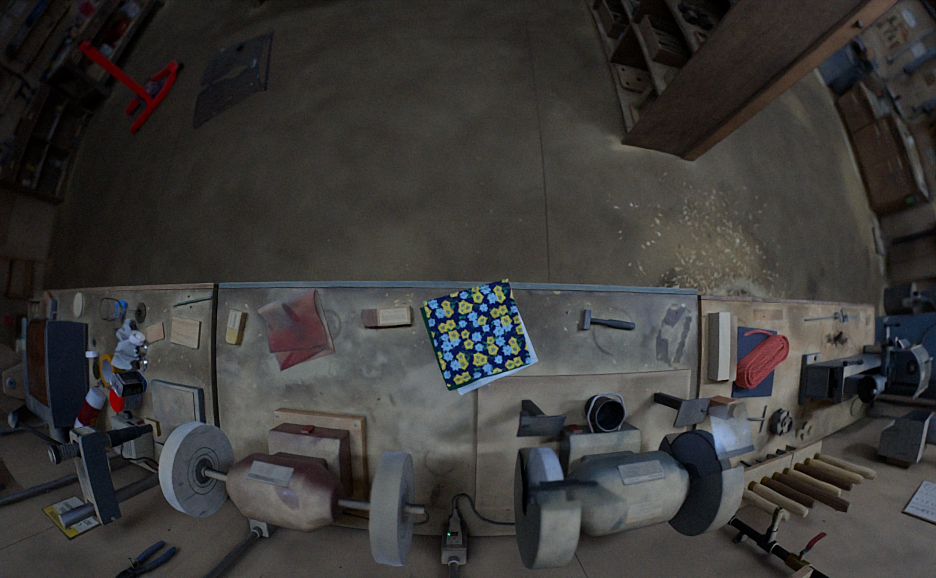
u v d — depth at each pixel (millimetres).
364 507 474
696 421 532
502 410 669
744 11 511
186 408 662
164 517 501
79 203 1677
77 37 931
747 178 1599
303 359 693
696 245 1571
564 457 616
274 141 1644
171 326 709
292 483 442
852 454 538
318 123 1646
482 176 1607
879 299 1514
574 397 669
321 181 1618
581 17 1693
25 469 310
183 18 1810
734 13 542
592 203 1592
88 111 1663
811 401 752
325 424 652
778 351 756
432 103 1642
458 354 692
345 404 692
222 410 693
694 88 1010
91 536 298
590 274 1567
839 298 1529
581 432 615
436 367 695
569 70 1654
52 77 945
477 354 691
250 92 1673
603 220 1585
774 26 495
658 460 459
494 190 1601
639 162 1607
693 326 692
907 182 998
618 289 701
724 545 457
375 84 1658
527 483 551
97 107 1768
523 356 689
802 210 1581
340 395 693
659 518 414
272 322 694
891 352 581
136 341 665
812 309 805
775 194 1591
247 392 695
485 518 670
